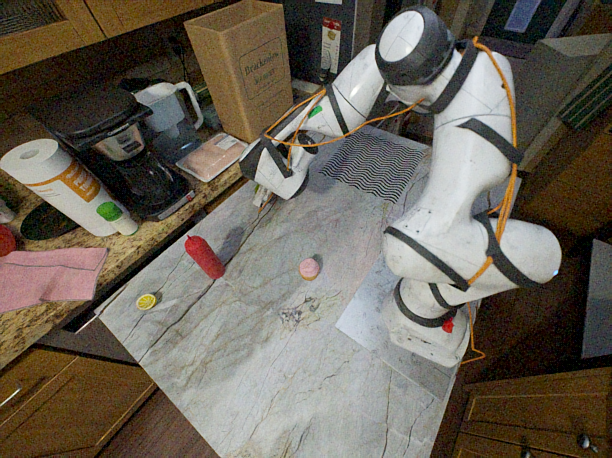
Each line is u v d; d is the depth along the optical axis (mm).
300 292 720
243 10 942
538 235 350
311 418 551
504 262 333
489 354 1394
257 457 516
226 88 898
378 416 550
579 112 1532
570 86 2054
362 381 589
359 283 731
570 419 671
